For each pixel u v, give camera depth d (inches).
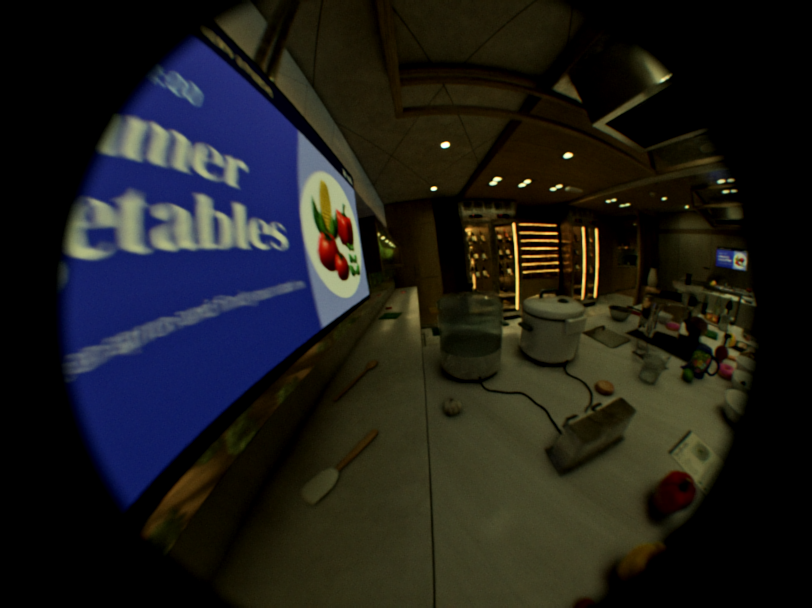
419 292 133.01
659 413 5.96
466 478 10.48
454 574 3.35
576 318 17.91
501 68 14.81
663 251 64.27
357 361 33.56
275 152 5.67
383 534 6.58
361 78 18.98
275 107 4.45
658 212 56.25
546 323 20.55
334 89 20.42
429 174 76.50
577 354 21.98
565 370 19.13
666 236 56.56
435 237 121.55
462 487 9.76
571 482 6.67
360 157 53.71
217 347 3.62
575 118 20.25
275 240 6.74
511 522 5.89
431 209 116.00
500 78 17.24
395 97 17.45
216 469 5.66
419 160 62.07
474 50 11.56
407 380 25.99
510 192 91.58
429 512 8.14
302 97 16.36
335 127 32.82
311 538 5.50
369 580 3.15
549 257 129.18
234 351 4.27
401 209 116.83
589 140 18.96
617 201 65.83
